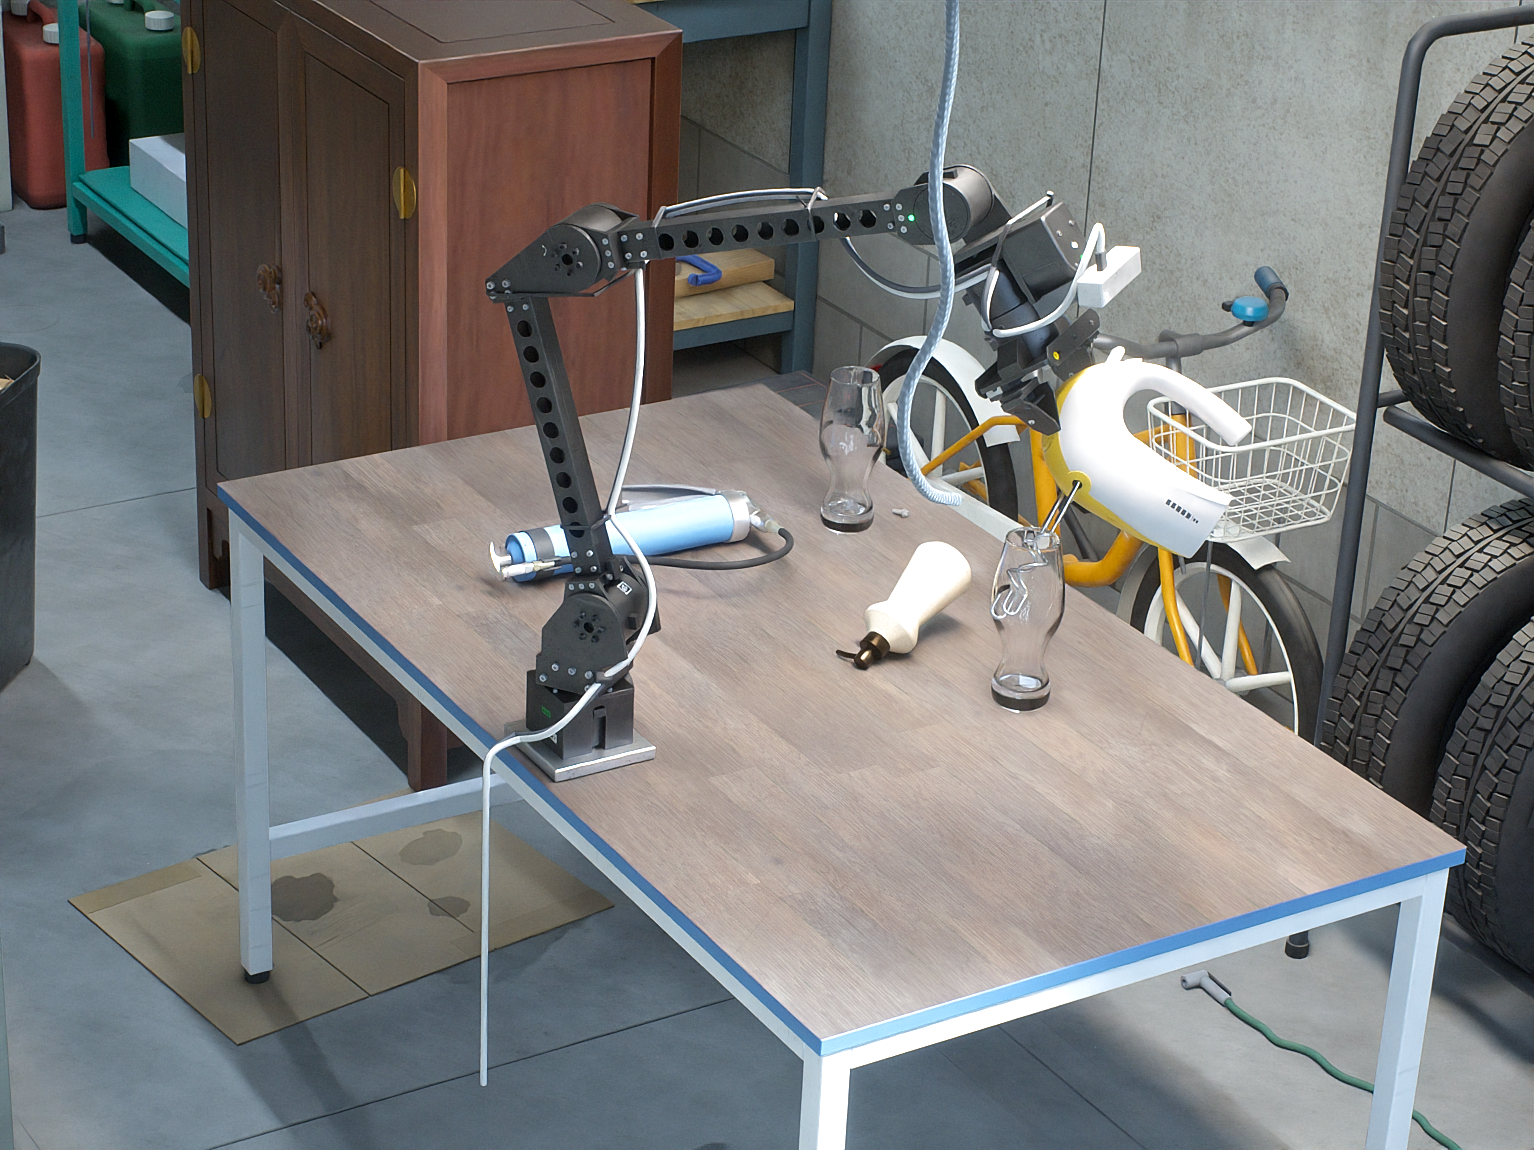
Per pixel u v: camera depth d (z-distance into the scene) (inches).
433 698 145.27
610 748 138.01
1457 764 161.74
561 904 181.59
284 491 161.49
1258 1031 173.53
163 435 237.88
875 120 236.02
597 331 186.15
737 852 131.93
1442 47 185.32
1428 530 193.67
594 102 180.32
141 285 264.87
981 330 229.22
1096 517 221.80
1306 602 204.54
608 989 174.38
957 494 80.18
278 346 197.26
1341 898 132.10
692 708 142.89
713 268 245.33
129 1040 168.08
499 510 160.61
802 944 125.89
